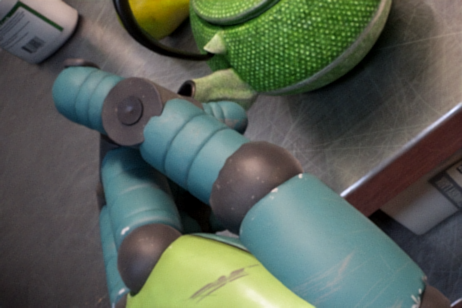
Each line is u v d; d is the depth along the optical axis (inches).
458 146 14.66
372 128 14.75
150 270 4.86
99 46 24.95
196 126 5.21
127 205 5.34
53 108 25.52
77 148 22.91
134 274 4.88
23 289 21.87
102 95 5.49
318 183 5.00
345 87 15.75
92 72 5.70
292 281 4.49
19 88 28.88
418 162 14.57
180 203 8.02
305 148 15.82
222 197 4.97
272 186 4.89
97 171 21.42
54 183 23.08
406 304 4.41
